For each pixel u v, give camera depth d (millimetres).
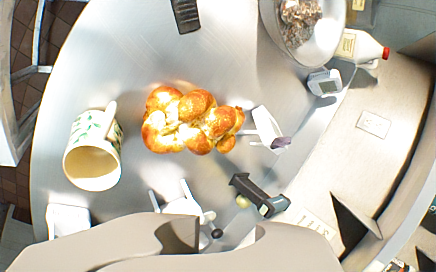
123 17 193
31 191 131
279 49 420
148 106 246
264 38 377
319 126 593
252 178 571
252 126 463
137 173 293
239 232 570
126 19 197
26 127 153
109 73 209
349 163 482
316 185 516
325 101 620
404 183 301
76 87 178
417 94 408
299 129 638
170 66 271
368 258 192
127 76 230
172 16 240
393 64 503
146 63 243
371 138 469
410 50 439
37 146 143
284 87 490
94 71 192
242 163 498
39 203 143
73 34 152
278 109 510
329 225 422
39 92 545
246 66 375
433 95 351
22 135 137
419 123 375
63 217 165
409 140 380
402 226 172
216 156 419
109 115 170
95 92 202
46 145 156
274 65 430
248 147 487
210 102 292
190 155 366
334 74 474
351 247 342
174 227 59
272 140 361
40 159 148
